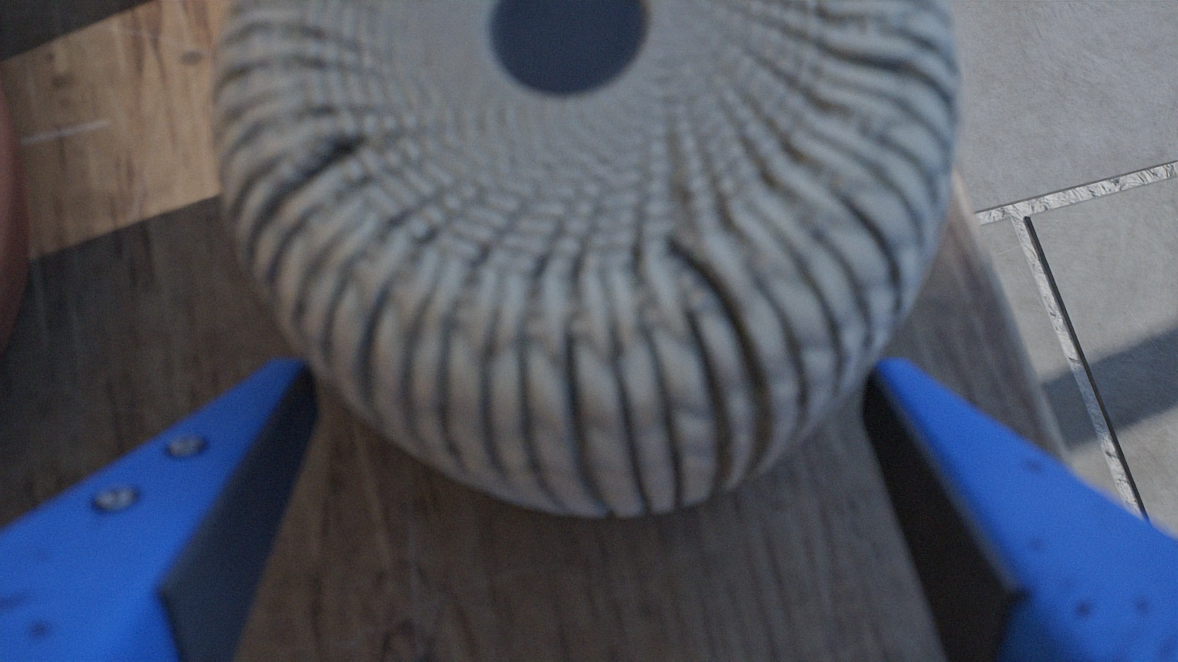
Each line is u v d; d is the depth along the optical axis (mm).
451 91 84
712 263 79
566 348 80
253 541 99
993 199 1065
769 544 147
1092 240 1050
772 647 143
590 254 79
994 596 83
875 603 145
